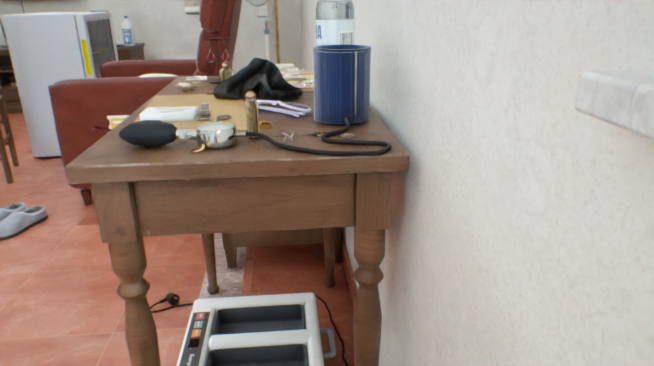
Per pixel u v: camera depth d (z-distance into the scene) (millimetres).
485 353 555
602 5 330
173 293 1647
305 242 1843
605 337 341
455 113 620
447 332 688
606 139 331
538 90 417
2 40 4719
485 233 541
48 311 1616
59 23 2881
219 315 1407
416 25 781
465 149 591
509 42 466
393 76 957
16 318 1582
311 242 1845
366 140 825
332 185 801
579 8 355
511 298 484
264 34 4916
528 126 436
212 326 1336
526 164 443
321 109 920
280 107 1076
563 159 384
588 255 357
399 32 894
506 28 471
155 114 936
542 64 409
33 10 4654
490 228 527
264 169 739
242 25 4868
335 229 1835
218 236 2111
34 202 2481
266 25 4544
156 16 4769
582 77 297
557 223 396
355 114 910
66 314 1600
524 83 440
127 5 4712
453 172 637
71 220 2276
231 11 2291
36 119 3065
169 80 2252
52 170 2940
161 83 2240
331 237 1663
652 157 291
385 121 1049
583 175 359
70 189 2645
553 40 391
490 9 505
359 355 916
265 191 794
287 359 1272
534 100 424
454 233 642
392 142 812
